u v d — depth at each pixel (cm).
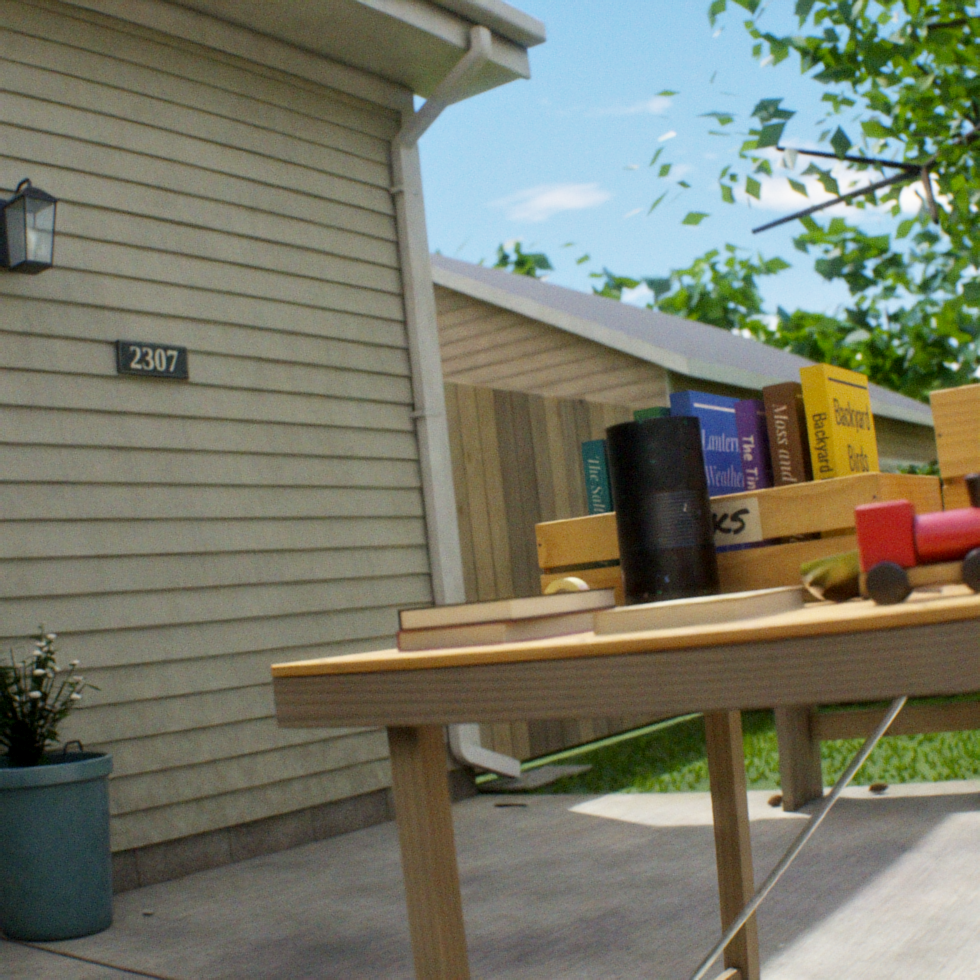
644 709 94.1
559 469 645.8
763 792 437.7
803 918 265.0
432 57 511.8
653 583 124.4
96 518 382.1
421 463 513.5
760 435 136.8
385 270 516.0
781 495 129.3
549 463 639.0
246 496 436.9
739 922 128.6
